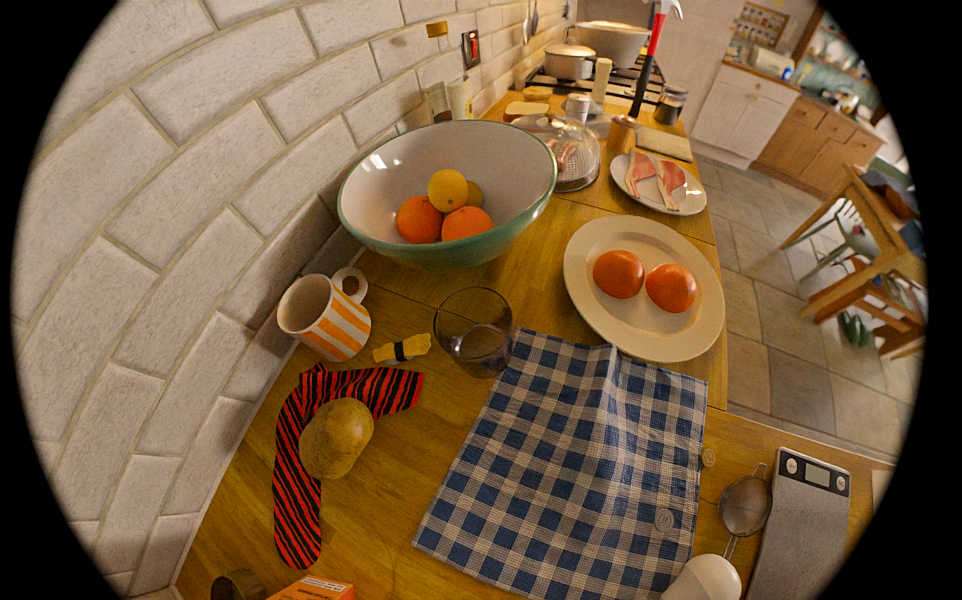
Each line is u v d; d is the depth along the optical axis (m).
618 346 0.267
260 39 0.160
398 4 0.273
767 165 1.658
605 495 0.199
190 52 0.117
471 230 0.309
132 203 0.125
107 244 0.114
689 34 1.203
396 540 0.211
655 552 0.170
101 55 0.062
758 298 1.148
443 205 0.319
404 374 0.303
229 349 0.248
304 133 0.258
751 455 0.193
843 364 0.817
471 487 0.232
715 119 1.590
